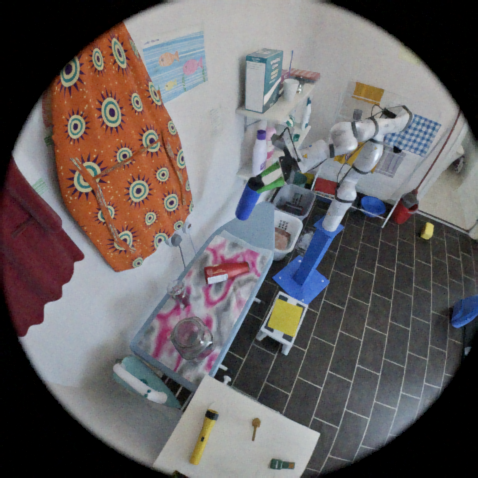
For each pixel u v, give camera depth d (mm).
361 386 1468
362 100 1977
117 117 453
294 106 1113
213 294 977
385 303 1856
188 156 883
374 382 1479
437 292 1911
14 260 337
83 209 488
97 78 366
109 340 841
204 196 1130
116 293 791
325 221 1292
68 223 523
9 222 308
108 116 434
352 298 1886
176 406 702
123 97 447
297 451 543
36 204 323
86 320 691
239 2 718
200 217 1177
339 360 1583
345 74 1879
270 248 1133
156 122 584
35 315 403
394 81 1716
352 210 2479
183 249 1141
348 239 2276
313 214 2480
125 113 473
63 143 380
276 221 2219
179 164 751
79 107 369
